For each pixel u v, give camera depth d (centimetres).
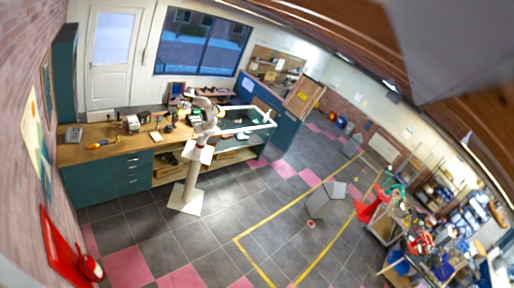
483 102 46.5
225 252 249.3
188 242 239.6
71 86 164.3
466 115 86.0
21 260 30.0
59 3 117.2
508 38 6.4
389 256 312.0
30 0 41.5
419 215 360.7
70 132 166.3
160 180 282.2
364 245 348.7
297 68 718.1
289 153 506.1
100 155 173.2
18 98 53.7
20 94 56.2
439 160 588.3
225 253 248.1
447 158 563.2
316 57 750.4
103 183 198.7
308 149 562.8
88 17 221.0
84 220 191.1
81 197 183.8
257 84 518.2
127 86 366.4
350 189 488.6
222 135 292.2
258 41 518.9
